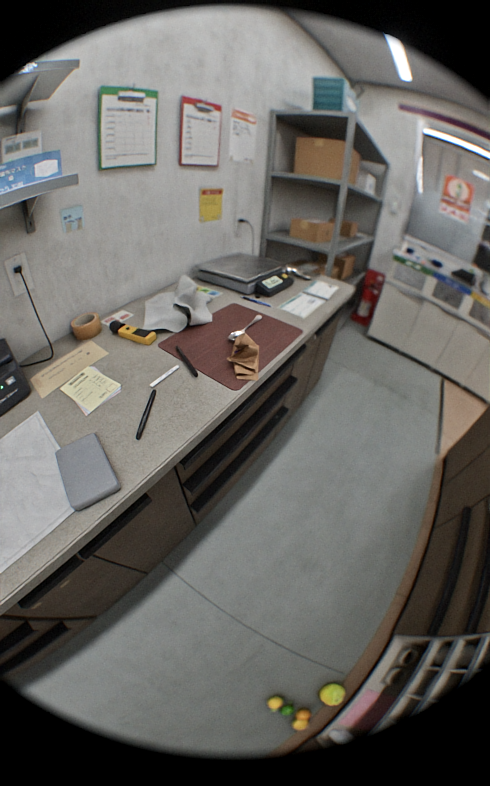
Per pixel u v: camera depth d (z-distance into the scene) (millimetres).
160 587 812
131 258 834
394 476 1223
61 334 748
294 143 1122
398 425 1498
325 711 335
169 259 980
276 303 947
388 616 663
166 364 657
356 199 1918
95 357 670
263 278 1012
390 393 1723
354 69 788
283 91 773
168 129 598
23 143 291
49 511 346
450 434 1426
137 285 921
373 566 868
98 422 508
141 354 686
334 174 1020
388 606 702
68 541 316
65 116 327
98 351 690
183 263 1052
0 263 459
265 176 1127
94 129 425
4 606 191
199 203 927
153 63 339
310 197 1606
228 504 1129
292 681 490
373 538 974
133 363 656
